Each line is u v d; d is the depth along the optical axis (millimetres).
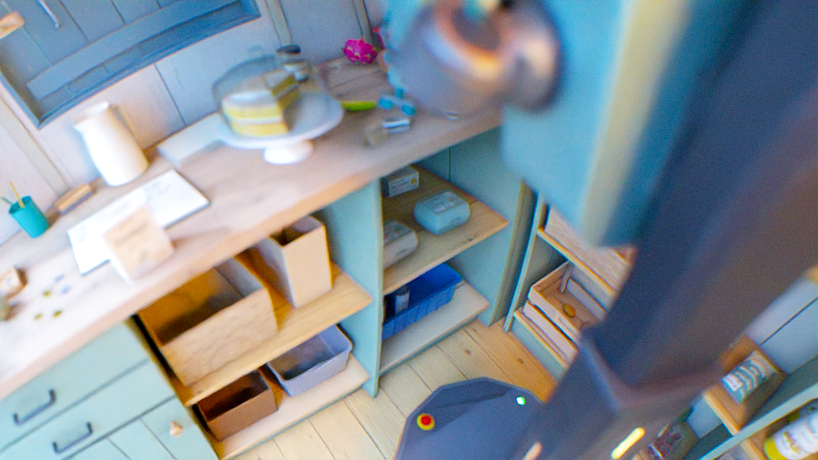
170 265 686
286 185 629
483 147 634
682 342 141
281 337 981
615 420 253
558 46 98
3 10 603
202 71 783
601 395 259
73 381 862
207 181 744
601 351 252
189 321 1150
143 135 918
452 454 846
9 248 1044
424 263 833
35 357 765
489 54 134
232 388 1419
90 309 743
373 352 1059
